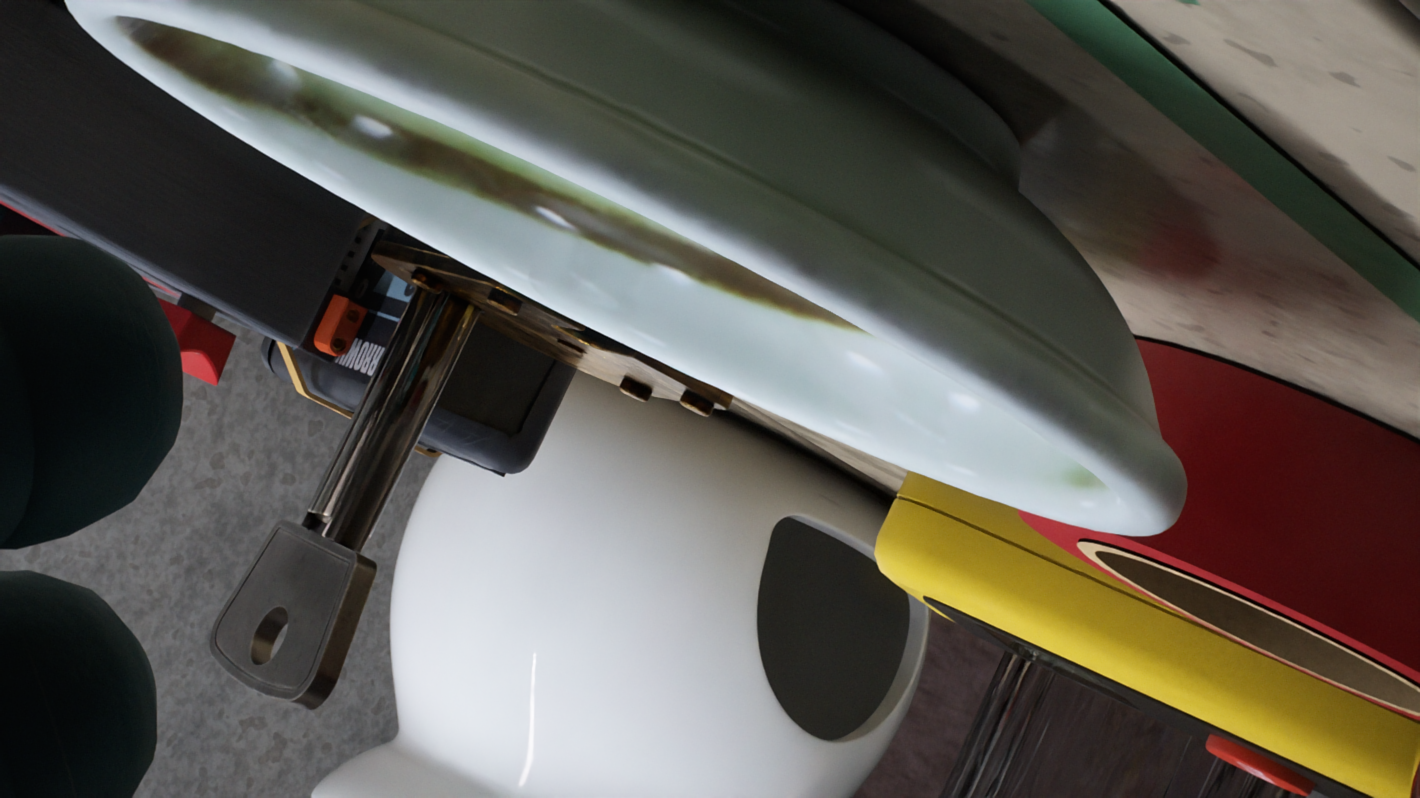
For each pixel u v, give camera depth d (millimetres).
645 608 606
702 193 230
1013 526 482
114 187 491
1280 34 209
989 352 238
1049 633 478
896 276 234
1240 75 223
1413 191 231
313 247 516
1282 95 223
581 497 613
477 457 549
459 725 623
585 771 614
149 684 163
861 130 242
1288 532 321
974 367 238
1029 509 299
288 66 300
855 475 631
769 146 236
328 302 560
